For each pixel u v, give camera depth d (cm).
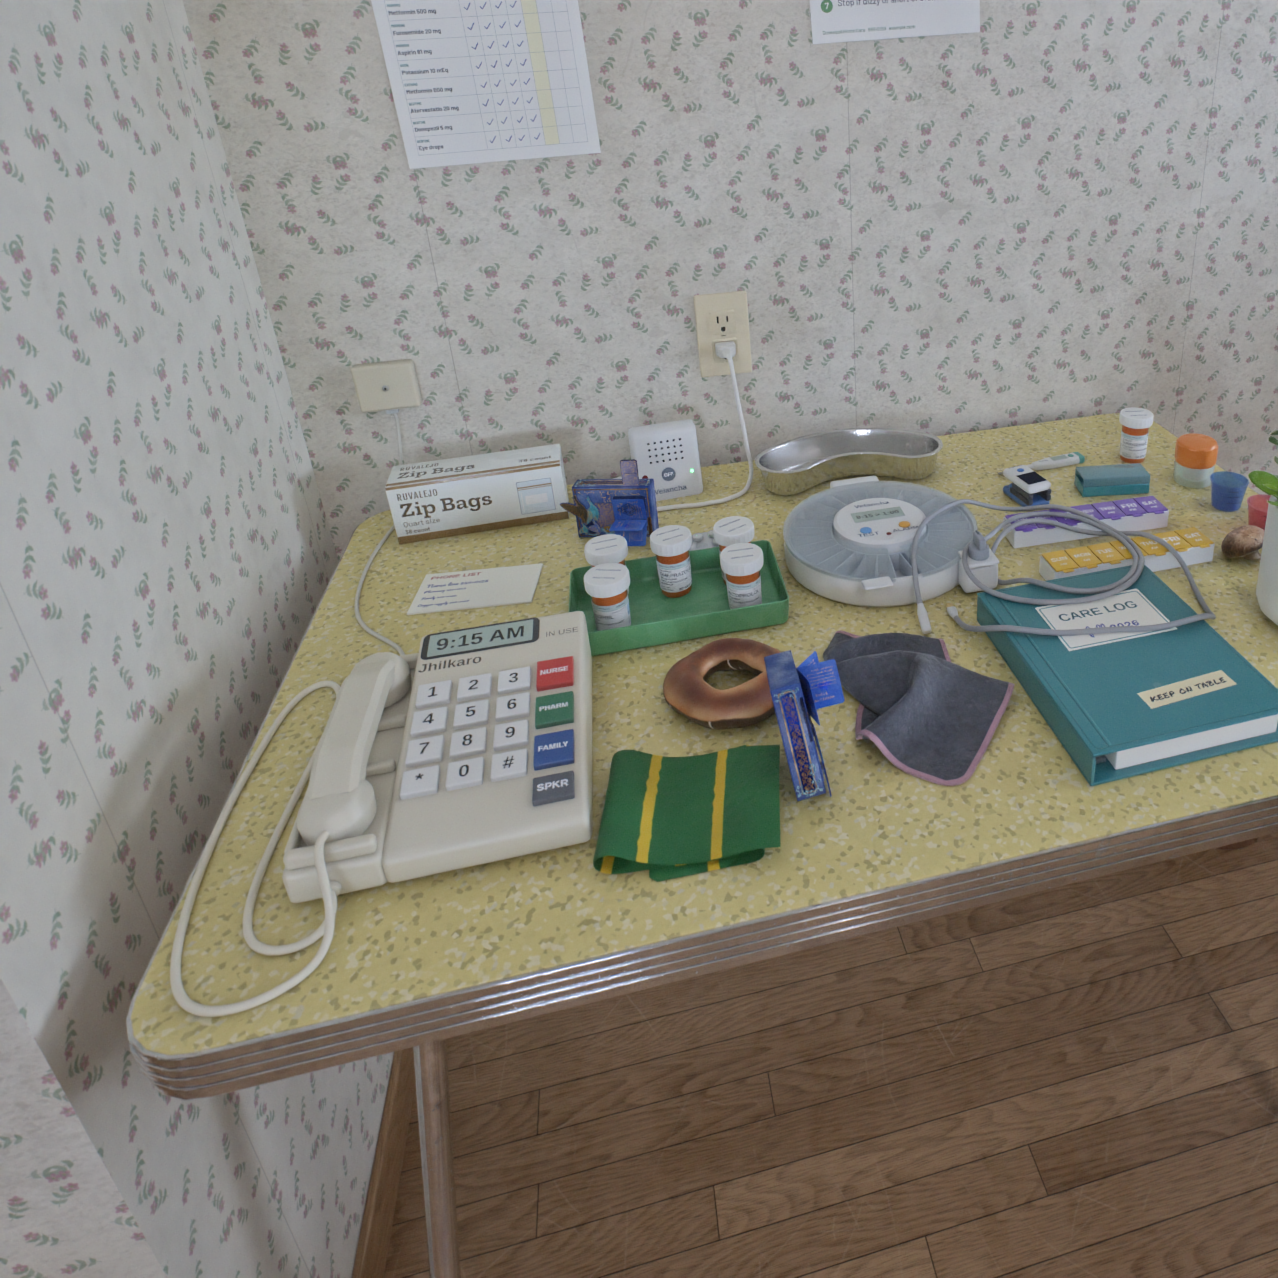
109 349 75.2
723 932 62.8
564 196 113.2
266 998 58.5
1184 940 141.2
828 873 66.5
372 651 91.8
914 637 88.7
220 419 93.6
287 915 64.5
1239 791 72.6
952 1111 120.0
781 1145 116.8
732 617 92.0
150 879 71.8
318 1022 57.5
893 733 76.1
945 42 117.6
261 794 74.8
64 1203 62.8
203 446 89.3
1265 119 132.6
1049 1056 126.0
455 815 68.0
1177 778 74.0
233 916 64.5
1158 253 136.4
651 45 109.4
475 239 112.5
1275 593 89.4
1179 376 145.4
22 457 63.1
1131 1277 103.8
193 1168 72.7
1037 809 71.4
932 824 70.4
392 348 114.8
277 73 101.2
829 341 128.7
